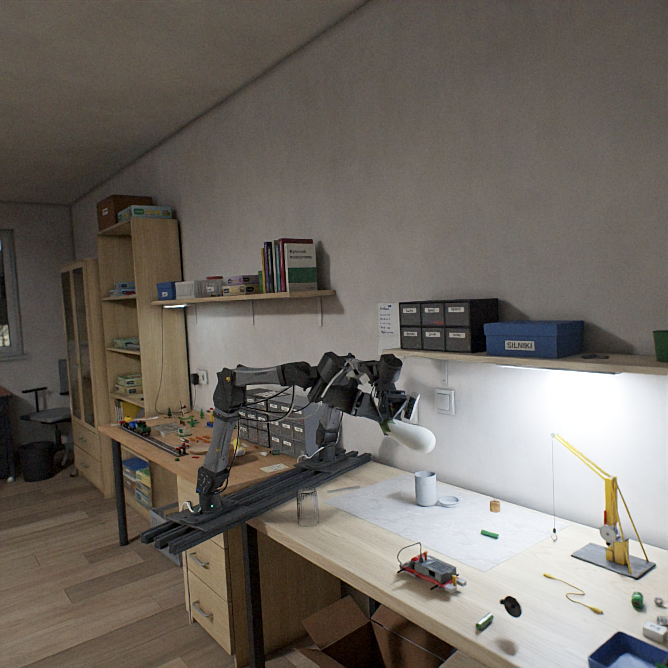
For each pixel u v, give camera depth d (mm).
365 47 2148
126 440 2935
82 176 4646
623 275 1452
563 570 1328
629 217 1428
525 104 1633
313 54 2407
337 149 2330
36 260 5680
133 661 2267
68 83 2728
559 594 1226
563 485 1635
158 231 3575
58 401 5833
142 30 2242
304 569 2372
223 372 1597
